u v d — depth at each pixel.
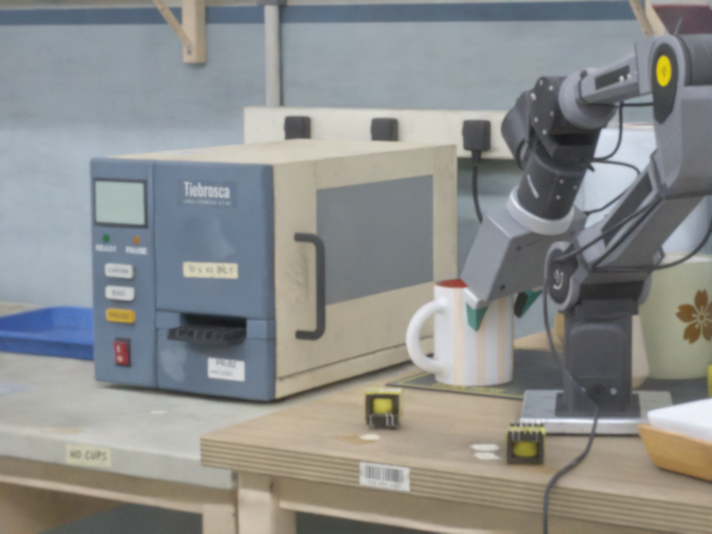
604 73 1.658
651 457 1.554
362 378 2.243
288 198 2.077
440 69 2.489
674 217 1.599
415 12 2.501
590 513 1.502
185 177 2.092
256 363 2.063
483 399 1.856
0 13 2.886
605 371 1.690
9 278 2.923
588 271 1.666
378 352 2.255
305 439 1.678
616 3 2.348
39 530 2.123
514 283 1.859
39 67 2.854
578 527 1.554
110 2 2.771
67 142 2.838
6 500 2.075
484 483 1.551
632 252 1.651
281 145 2.376
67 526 2.905
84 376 2.266
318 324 2.082
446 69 2.484
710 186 1.555
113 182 2.145
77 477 1.972
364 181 2.209
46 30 2.841
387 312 2.266
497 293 1.850
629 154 2.133
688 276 1.933
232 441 1.684
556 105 1.742
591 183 2.173
